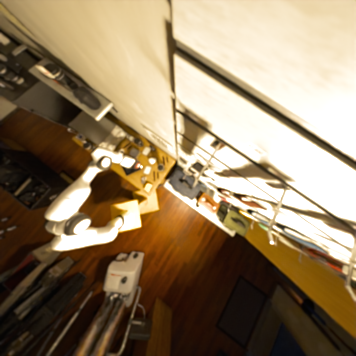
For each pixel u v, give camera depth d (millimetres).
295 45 60
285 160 141
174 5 77
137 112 448
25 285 1049
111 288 1163
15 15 346
